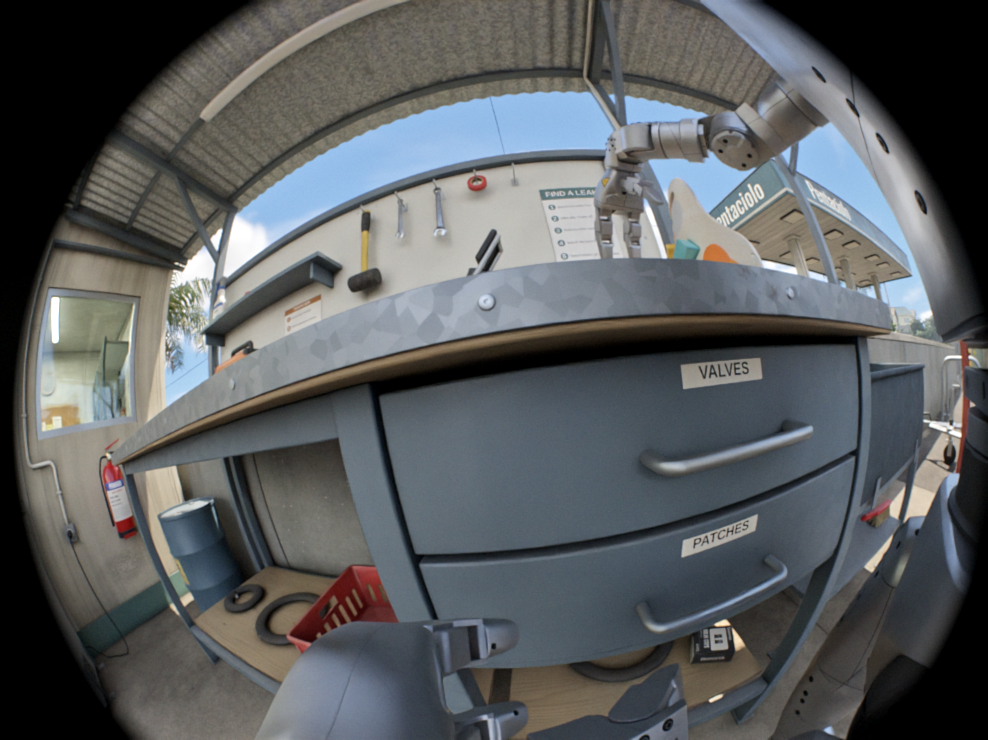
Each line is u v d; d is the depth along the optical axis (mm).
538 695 400
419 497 206
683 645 426
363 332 145
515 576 208
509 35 339
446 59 446
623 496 194
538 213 714
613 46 291
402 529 208
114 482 381
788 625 419
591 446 192
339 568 951
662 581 200
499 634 125
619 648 217
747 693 227
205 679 292
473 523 205
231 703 269
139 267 468
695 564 197
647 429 187
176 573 700
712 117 134
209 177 471
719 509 203
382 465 199
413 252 756
